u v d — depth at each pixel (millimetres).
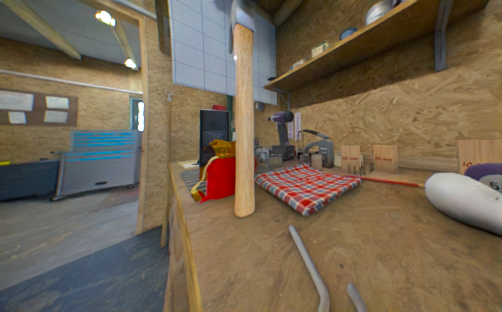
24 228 1555
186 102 1481
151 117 1300
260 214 187
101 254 1080
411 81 479
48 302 832
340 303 89
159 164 1324
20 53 2667
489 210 143
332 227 156
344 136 656
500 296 98
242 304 91
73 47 2783
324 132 741
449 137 416
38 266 1067
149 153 1283
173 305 514
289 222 167
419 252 125
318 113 773
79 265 1018
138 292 794
